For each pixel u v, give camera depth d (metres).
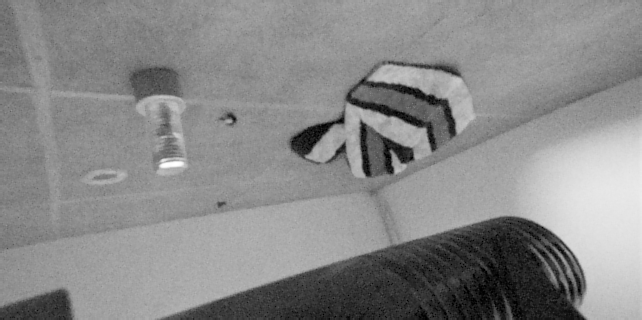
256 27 0.210
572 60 0.405
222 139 0.351
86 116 0.253
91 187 0.381
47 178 0.334
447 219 0.772
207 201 0.570
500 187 0.677
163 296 0.576
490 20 0.275
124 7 0.174
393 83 0.321
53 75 0.208
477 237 0.083
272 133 0.370
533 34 0.318
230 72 0.246
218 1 0.184
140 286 0.566
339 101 0.339
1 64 0.195
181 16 0.188
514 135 0.653
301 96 0.307
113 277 0.553
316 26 0.223
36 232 0.479
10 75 0.203
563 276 0.085
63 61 0.199
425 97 0.332
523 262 0.060
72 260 0.538
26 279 0.511
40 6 0.167
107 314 0.534
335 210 0.833
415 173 0.837
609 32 0.362
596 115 0.564
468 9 0.253
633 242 0.546
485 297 0.065
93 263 0.548
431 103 0.334
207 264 0.630
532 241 0.088
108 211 0.478
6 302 0.497
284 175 0.547
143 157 0.343
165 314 0.568
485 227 0.091
